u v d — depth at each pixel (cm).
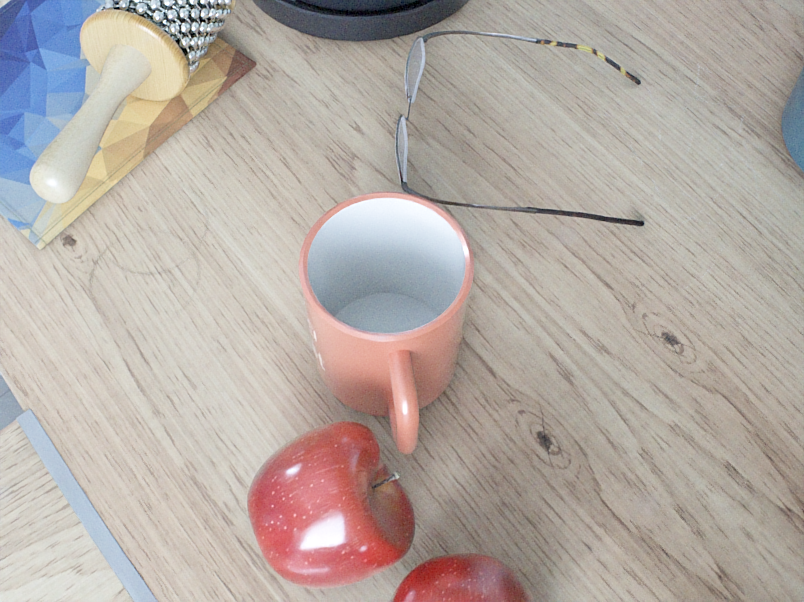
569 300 57.6
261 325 56.6
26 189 60.4
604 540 50.9
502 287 58.0
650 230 60.1
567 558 50.4
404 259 53.8
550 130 63.6
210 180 61.3
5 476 51.9
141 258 58.6
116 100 58.6
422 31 67.5
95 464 52.4
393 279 55.7
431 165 62.1
